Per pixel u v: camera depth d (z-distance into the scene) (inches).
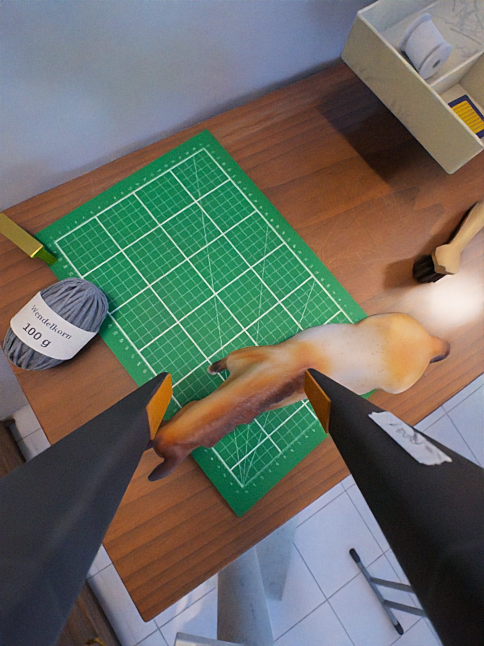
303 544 40.16
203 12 8.64
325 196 11.79
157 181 11.06
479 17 10.71
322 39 11.92
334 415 3.57
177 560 9.07
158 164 11.19
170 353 10.01
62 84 8.35
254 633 19.57
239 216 11.13
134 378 9.76
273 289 10.75
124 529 9.08
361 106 12.76
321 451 10.06
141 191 10.93
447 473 2.27
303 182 11.81
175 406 9.73
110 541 8.99
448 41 10.32
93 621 32.32
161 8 7.98
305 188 11.77
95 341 9.98
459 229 11.27
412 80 8.50
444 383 10.91
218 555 9.21
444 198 12.34
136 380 9.75
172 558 9.07
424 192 12.29
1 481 2.28
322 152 12.15
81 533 2.06
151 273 10.43
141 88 9.74
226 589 24.18
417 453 2.51
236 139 11.86
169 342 10.07
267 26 10.14
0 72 7.32
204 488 9.51
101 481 2.41
